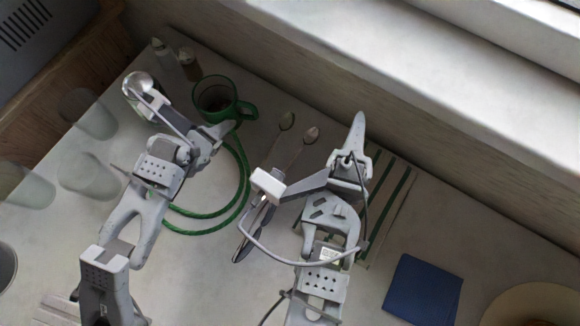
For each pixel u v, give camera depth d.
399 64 0.406
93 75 0.950
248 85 0.802
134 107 0.684
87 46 0.890
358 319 0.639
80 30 0.863
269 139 0.758
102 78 0.981
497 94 0.391
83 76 0.925
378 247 0.664
